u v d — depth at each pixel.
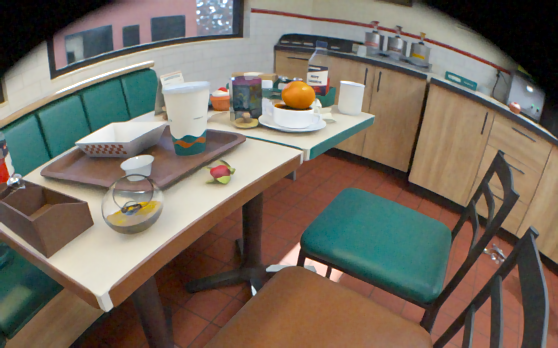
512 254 0.450
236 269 1.399
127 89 1.058
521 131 1.208
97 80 0.925
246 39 1.495
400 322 0.706
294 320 0.693
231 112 0.719
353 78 1.688
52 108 0.833
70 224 0.417
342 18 1.662
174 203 0.484
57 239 0.409
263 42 1.623
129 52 1.036
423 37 1.355
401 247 0.859
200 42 1.268
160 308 0.925
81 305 1.082
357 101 0.803
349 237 0.870
